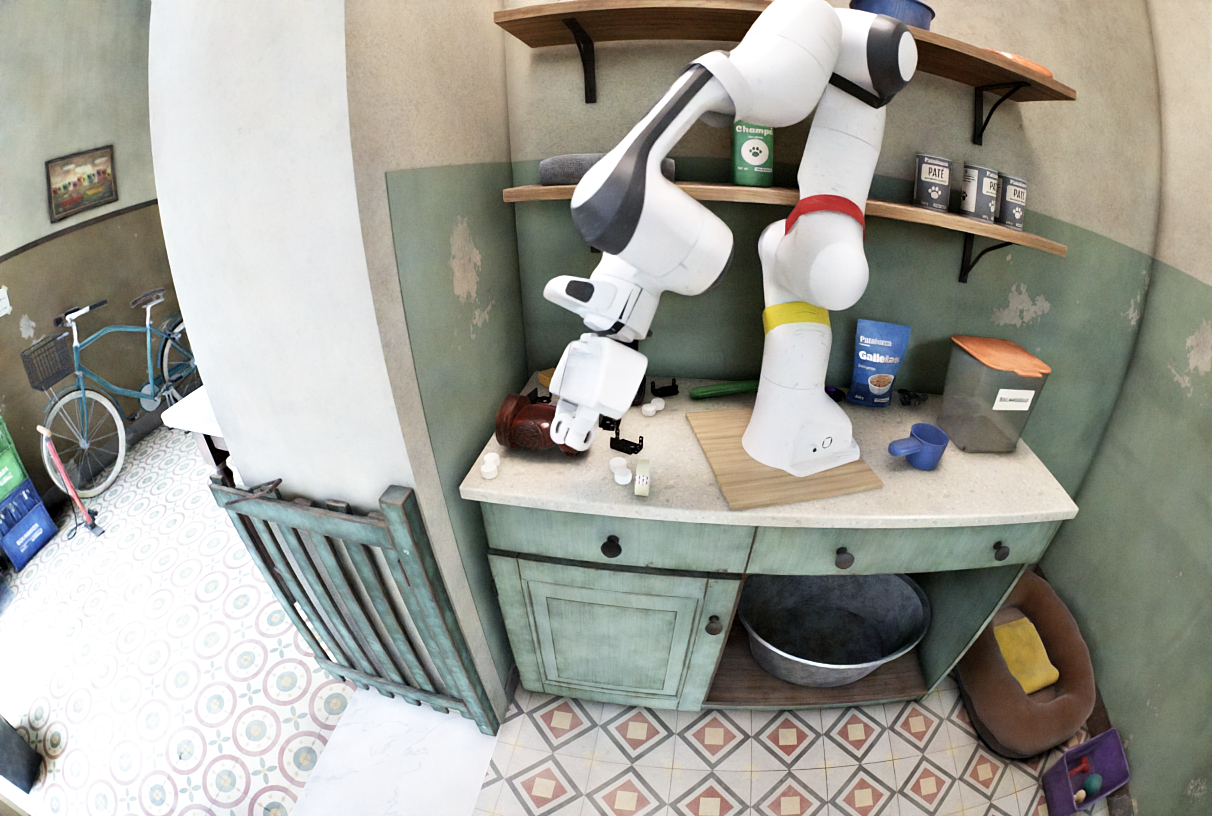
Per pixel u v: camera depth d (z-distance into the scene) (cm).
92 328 187.0
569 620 89.4
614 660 94.0
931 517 60.8
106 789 50.9
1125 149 51.0
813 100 40.9
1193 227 39.2
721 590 77.4
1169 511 52.1
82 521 154.2
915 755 78.5
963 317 86.8
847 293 54.4
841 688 97.5
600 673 97.8
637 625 86.3
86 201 163.2
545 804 83.7
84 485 181.5
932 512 61.5
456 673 84.7
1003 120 63.6
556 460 81.4
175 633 113.3
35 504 130.2
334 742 93.1
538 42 75.9
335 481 69.5
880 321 92.7
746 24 60.8
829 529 67.1
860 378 90.6
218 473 107.9
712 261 45.1
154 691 90.1
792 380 68.8
